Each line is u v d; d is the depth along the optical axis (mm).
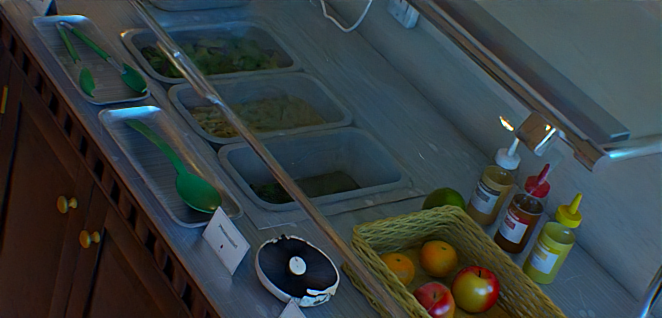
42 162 2039
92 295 1959
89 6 2089
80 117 1809
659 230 1793
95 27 2007
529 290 1672
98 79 1901
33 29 1943
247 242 1587
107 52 1970
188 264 1594
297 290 1574
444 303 1588
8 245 2229
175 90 1932
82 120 1805
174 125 1831
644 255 1823
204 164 1771
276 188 1931
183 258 1602
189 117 1879
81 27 2018
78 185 1925
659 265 1803
